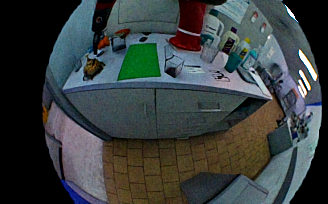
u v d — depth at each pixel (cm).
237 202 21.8
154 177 76.6
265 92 54.2
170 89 31.2
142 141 94.5
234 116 86.2
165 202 61.8
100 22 10.9
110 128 55.1
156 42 43.1
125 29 41.3
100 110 33.3
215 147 112.8
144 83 26.5
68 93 15.4
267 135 155.9
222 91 36.3
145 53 33.9
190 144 107.7
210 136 120.0
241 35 56.2
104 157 67.3
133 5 28.5
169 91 32.0
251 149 123.3
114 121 45.7
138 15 37.2
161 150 95.4
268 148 134.5
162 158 90.8
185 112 48.0
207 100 41.0
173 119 53.5
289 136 80.3
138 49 34.9
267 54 185.3
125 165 73.4
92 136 72.0
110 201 37.2
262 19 30.1
